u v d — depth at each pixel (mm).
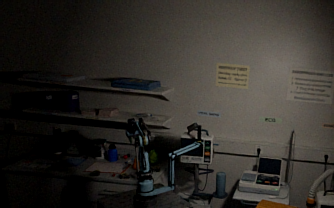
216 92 2984
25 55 2916
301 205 3294
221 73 2932
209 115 3042
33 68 2947
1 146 3163
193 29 2833
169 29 2835
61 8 2800
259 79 2945
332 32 2823
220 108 3026
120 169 2800
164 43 2869
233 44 2863
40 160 2827
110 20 2822
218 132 3091
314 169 3183
